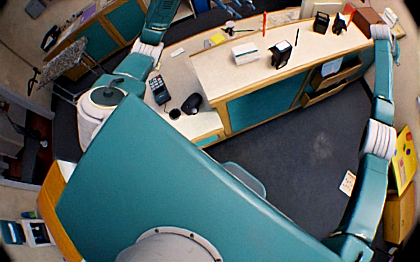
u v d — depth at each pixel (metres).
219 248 0.117
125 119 0.164
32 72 1.900
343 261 0.087
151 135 0.154
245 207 0.124
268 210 0.120
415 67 0.565
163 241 0.104
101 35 1.854
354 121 1.470
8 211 0.837
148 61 0.422
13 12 0.845
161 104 1.074
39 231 1.079
